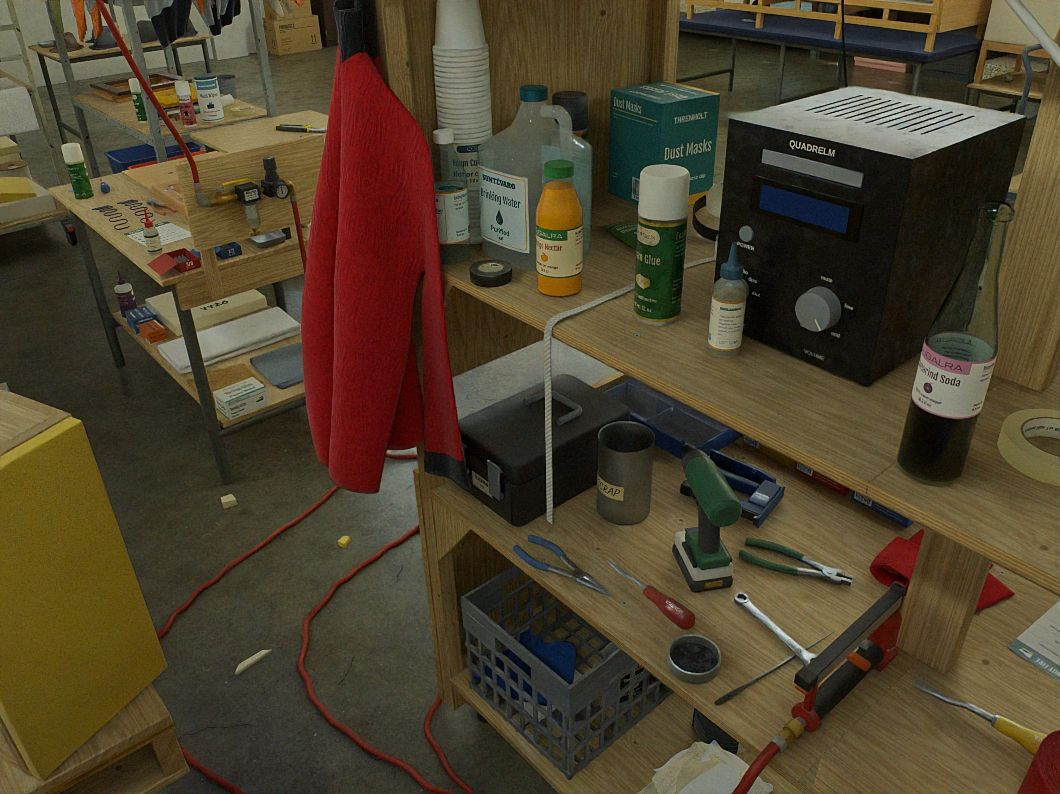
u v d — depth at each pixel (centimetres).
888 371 105.0
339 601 250.3
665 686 193.6
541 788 197.4
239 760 205.0
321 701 219.7
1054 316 97.2
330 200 136.6
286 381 311.8
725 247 111.5
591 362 369.0
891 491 86.2
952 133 96.7
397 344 142.6
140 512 287.3
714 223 152.5
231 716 216.0
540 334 178.3
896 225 92.2
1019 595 141.1
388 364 143.2
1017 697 123.6
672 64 167.4
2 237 519.6
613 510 157.7
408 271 139.8
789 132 98.2
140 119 422.6
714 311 108.0
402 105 125.1
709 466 139.5
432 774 201.1
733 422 99.2
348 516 283.6
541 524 159.7
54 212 495.2
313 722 214.2
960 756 115.6
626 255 140.5
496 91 147.4
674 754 179.3
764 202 104.0
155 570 262.8
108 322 363.1
